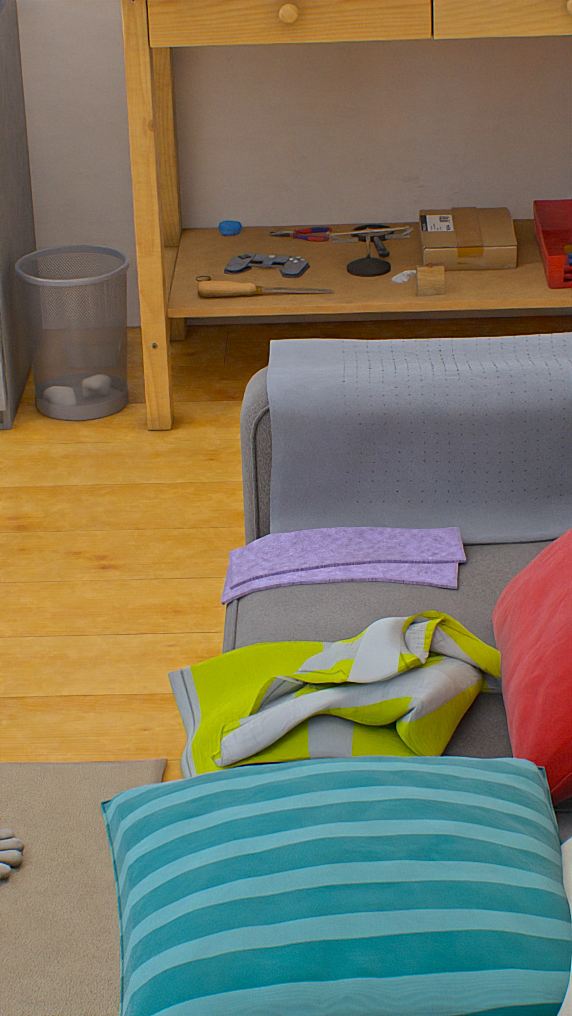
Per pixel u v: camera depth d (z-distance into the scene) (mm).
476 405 2862
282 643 2563
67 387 4403
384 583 2771
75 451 4299
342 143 4727
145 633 3638
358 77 4672
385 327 4836
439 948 1922
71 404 4418
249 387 2978
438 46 4645
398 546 2853
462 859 2011
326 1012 1888
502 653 2502
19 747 3334
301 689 2454
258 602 2763
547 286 4377
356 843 2020
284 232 4695
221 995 1893
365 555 2830
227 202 4780
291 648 2559
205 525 3990
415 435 2876
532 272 4452
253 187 4766
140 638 3623
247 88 4684
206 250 4637
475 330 4803
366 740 2407
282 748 2414
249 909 1961
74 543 3942
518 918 1958
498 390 2867
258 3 4045
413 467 2897
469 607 2737
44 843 3093
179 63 4666
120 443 4326
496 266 4467
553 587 2470
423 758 2209
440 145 4726
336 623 2675
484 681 2520
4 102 4418
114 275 4337
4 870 3006
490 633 2673
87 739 3348
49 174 4762
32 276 4463
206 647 3589
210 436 4342
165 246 4722
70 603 3740
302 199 4775
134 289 4858
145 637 3626
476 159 4736
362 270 4463
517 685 2389
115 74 4677
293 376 2907
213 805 2117
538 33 4059
